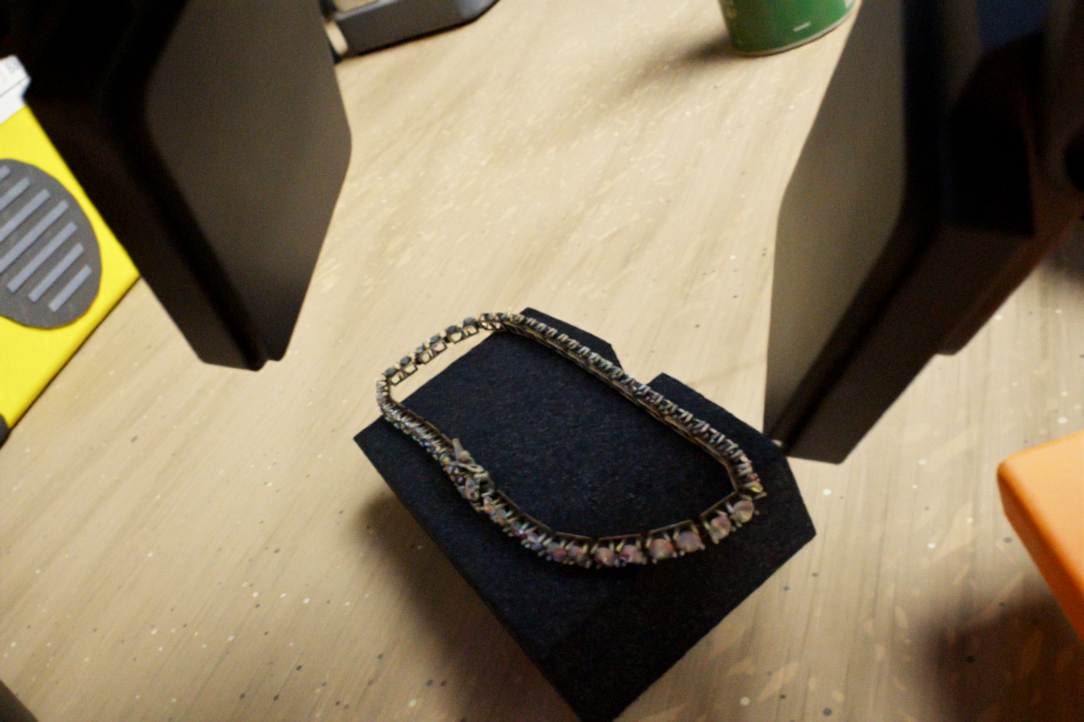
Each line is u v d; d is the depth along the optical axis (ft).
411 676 0.431
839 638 0.355
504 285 0.690
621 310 0.595
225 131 0.233
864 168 0.217
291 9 0.263
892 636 0.346
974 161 0.181
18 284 0.908
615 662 0.356
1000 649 0.325
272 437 0.661
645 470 0.388
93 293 0.995
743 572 0.377
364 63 1.445
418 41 1.404
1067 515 0.274
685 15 0.977
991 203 0.176
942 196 0.180
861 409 0.245
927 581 0.357
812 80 0.732
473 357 0.519
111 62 0.190
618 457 0.401
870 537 0.383
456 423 0.474
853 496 0.403
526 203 0.787
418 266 0.782
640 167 0.745
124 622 0.563
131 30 0.195
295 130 0.280
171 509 0.643
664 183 0.705
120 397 0.834
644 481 0.383
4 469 0.823
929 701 0.322
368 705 0.429
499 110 1.002
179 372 0.821
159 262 0.238
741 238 0.600
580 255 0.675
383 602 0.478
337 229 0.933
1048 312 0.437
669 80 0.859
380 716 0.421
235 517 0.600
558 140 0.864
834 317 0.222
